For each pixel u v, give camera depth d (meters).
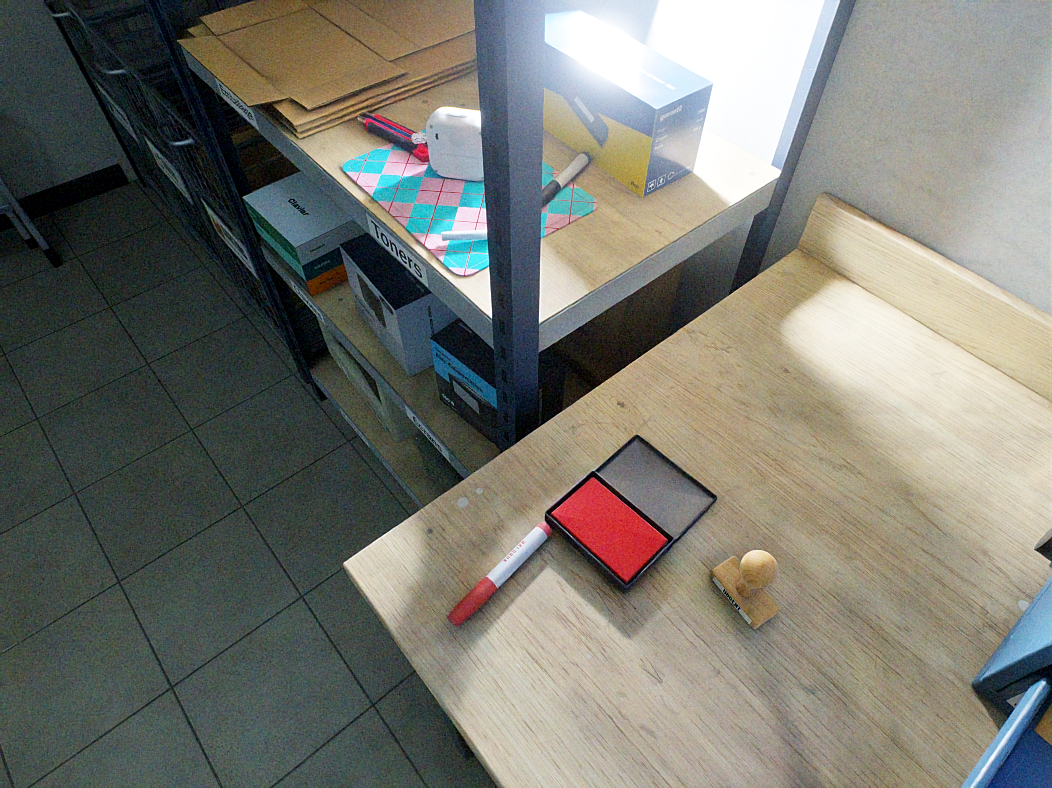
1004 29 0.655
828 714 0.575
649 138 0.801
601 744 0.559
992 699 0.576
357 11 1.117
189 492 1.697
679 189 0.875
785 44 0.831
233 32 1.071
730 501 0.699
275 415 1.844
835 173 0.867
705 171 0.900
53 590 1.540
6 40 2.014
